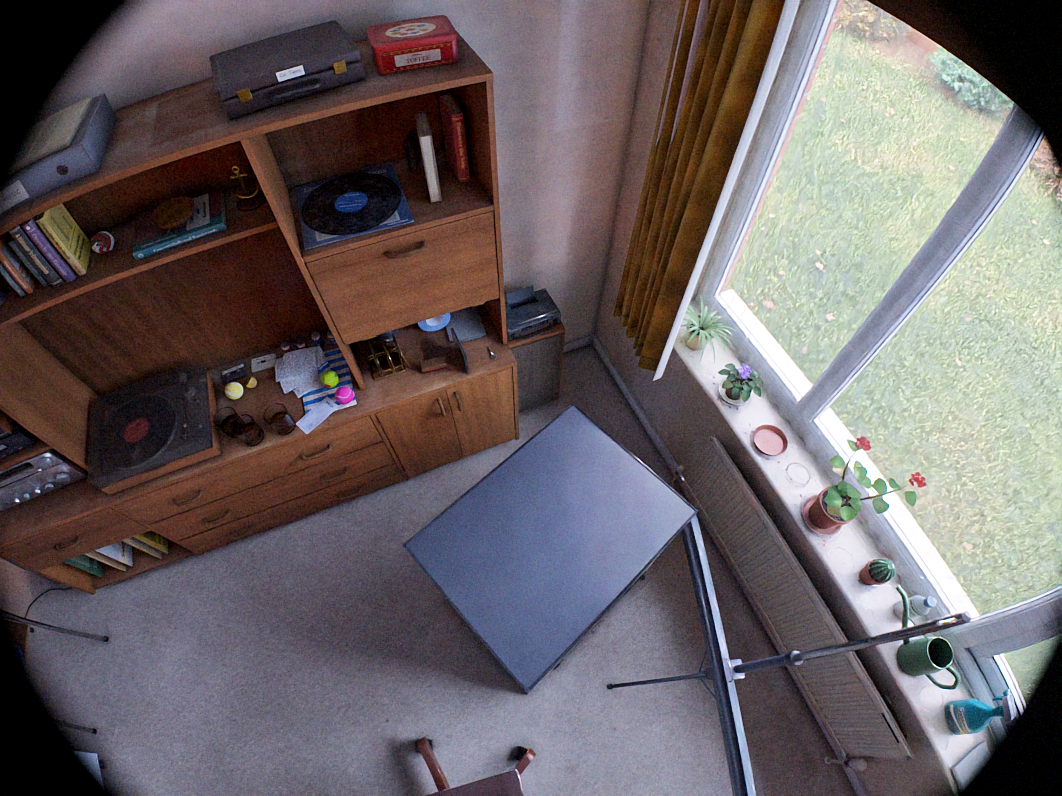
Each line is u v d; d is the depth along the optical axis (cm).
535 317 216.8
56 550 166.9
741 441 173.3
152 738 183.7
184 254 127.8
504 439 247.8
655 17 147.4
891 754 144.4
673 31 142.8
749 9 96.0
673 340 178.2
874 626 139.6
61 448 146.6
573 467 161.6
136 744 181.5
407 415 196.8
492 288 172.8
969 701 117.2
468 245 153.4
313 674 202.0
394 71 112.5
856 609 142.5
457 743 189.9
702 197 134.0
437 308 170.0
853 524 156.5
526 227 205.8
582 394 277.1
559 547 148.0
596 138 183.6
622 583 142.7
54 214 111.9
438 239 147.0
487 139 129.1
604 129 181.6
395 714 195.0
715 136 118.7
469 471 252.2
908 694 129.0
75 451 153.8
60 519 159.1
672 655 208.1
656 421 252.1
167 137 100.7
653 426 257.3
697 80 117.8
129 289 151.5
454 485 248.1
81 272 122.3
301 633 210.6
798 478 165.2
